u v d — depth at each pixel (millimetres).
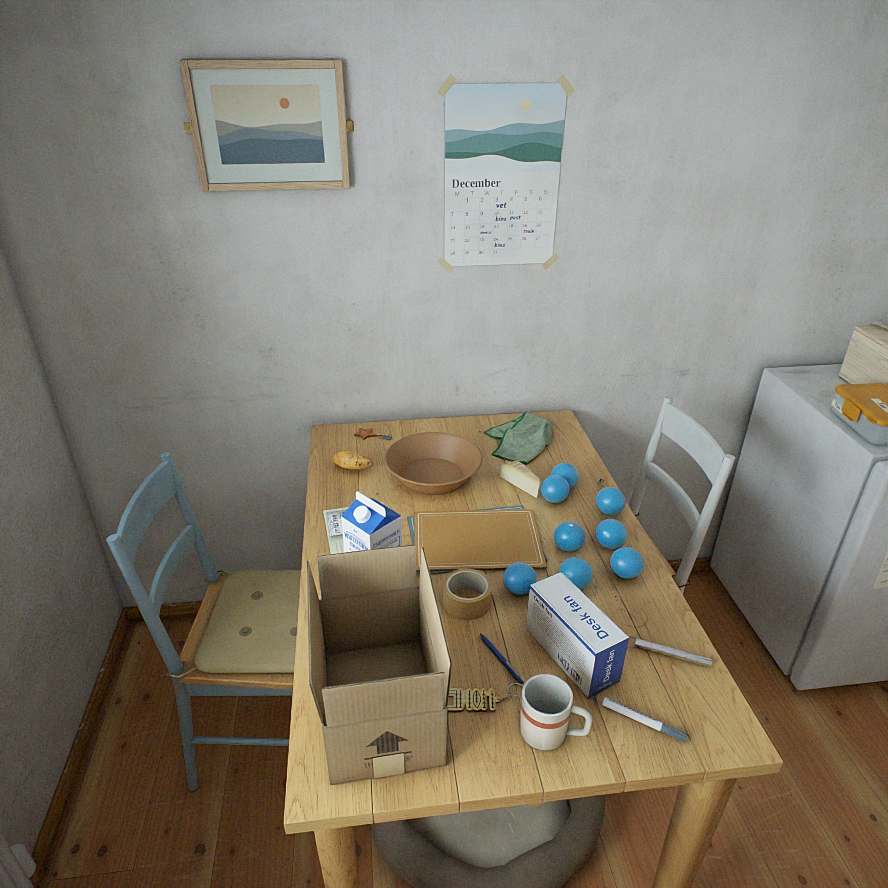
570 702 1092
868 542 1764
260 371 1944
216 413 1995
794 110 1758
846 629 1939
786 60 1693
